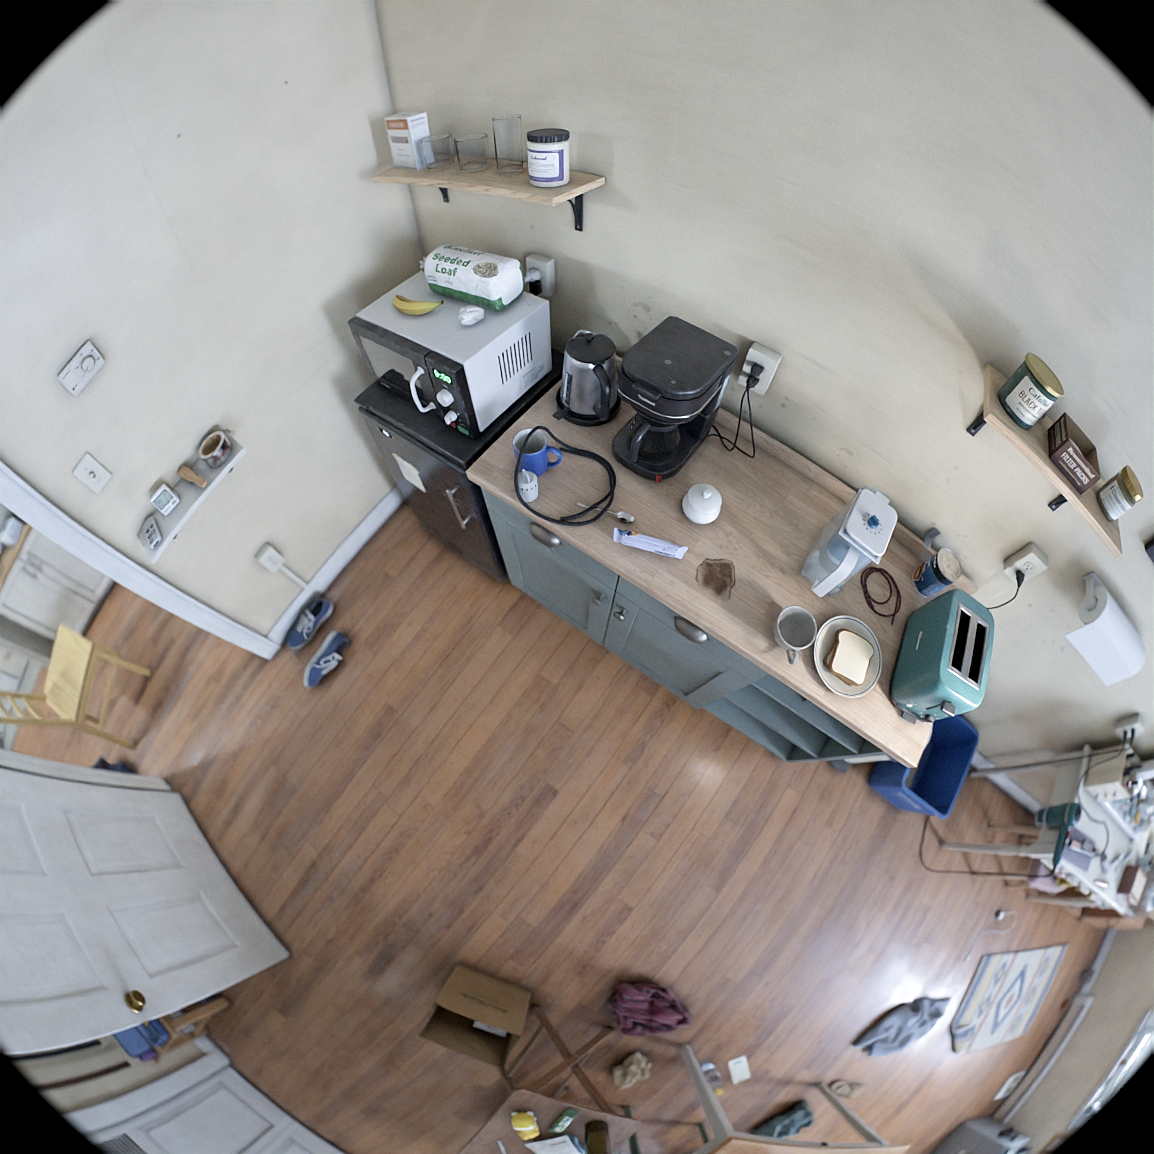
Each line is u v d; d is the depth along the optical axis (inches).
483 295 37.97
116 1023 12.12
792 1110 36.36
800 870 58.01
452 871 58.54
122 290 21.58
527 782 64.14
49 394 19.73
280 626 68.97
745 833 60.85
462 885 57.75
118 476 31.81
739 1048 45.28
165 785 58.27
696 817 62.07
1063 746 41.18
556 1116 25.10
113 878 30.24
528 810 62.53
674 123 22.90
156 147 14.17
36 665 65.08
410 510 81.23
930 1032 39.93
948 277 20.55
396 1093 39.86
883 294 25.44
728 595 39.10
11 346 13.10
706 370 33.35
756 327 35.74
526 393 48.72
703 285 35.34
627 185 30.21
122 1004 15.33
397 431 48.54
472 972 51.29
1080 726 36.36
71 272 15.30
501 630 72.97
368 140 31.92
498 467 43.89
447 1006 39.76
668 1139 36.32
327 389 53.09
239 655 70.12
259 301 36.46
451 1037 39.15
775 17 11.00
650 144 25.60
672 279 36.67
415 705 68.15
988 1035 34.44
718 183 25.96
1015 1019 33.97
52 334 16.97
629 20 15.45
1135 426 14.67
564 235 38.55
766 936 53.94
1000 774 57.86
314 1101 35.53
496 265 35.78
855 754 43.50
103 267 18.19
